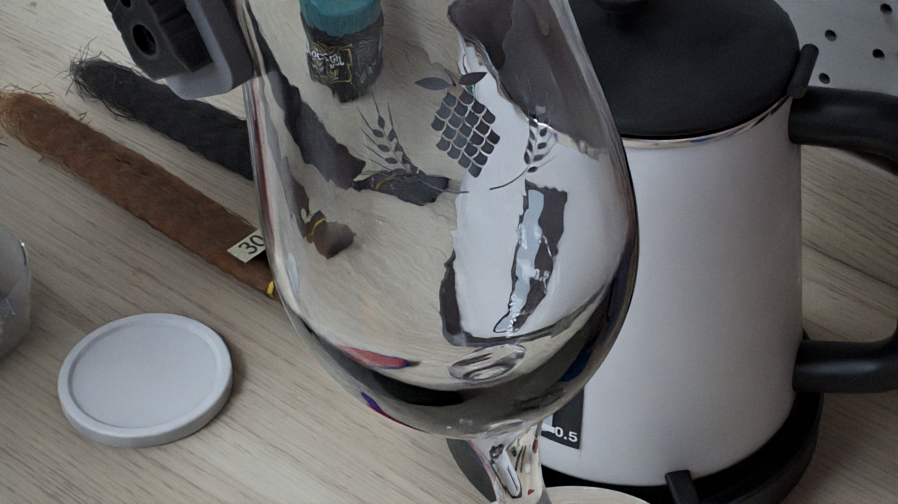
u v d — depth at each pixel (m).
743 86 0.677
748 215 0.701
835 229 0.913
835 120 0.691
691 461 0.767
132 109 1.018
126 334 0.885
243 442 0.840
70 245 0.947
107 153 0.978
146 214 0.946
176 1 0.322
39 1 1.120
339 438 0.840
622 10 0.689
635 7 0.689
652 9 0.710
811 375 0.785
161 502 0.813
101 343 0.881
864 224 0.898
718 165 0.679
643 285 0.707
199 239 0.925
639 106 0.669
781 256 0.733
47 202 0.974
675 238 0.694
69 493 0.818
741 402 0.759
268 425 0.847
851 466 0.822
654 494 0.776
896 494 0.809
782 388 0.780
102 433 0.835
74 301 0.914
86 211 0.967
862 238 0.904
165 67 0.328
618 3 0.687
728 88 0.676
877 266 0.908
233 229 0.929
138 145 1.010
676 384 0.739
